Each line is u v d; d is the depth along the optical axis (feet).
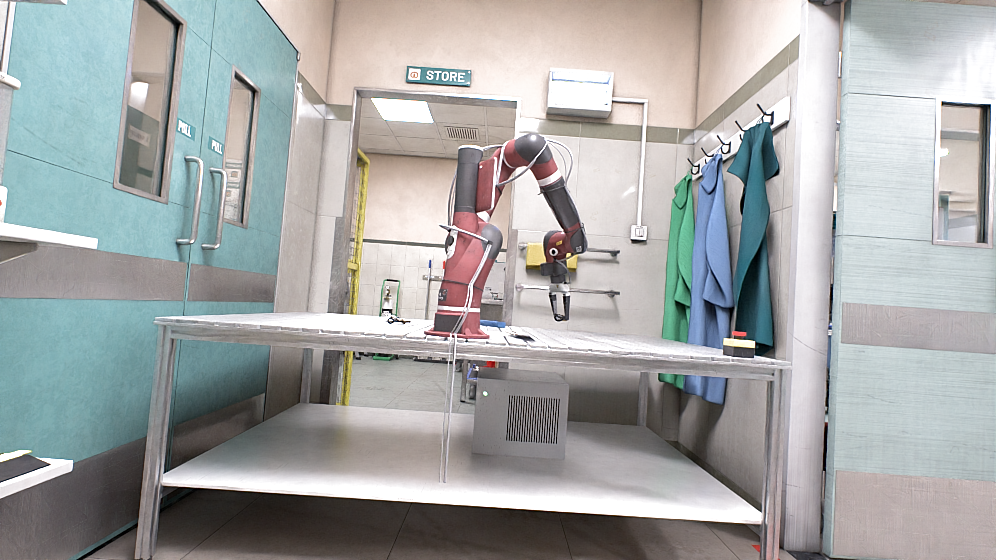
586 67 10.205
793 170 6.485
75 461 4.598
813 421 6.130
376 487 5.134
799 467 6.103
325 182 10.094
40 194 4.062
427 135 20.594
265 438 6.546
